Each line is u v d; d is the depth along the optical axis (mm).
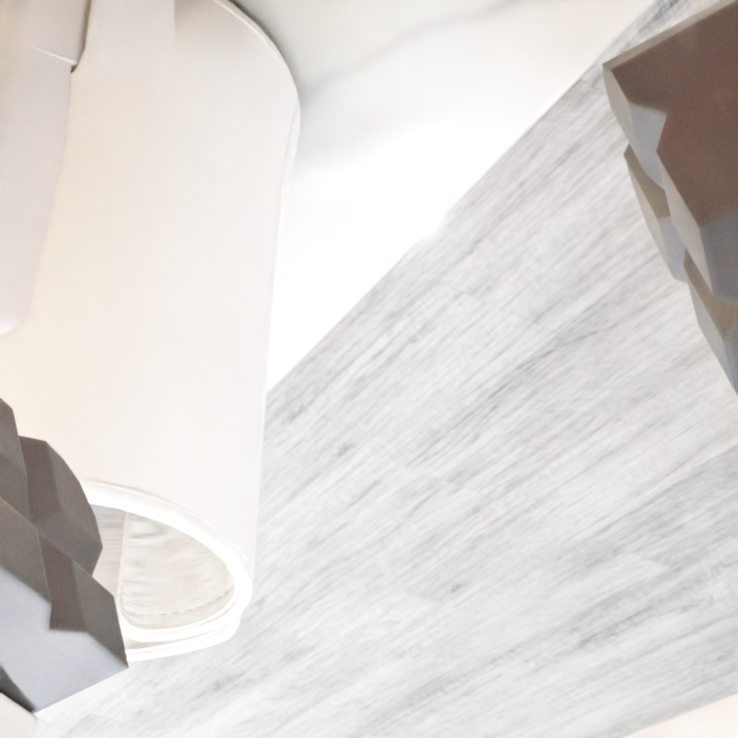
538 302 1819
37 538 98
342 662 2838
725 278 85
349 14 331
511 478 2198
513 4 327
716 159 82
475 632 2690
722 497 2222
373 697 2990
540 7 327
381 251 403
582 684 2884
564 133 1563
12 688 103
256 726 3165
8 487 100
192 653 2830
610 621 2624
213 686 2974
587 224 1688
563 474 2181
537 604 2575
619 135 1562
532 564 2442
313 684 2943
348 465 2184
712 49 86
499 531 2345
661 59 87
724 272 85
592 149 1582
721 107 84
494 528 2337
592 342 1888
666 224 96
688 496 2223
